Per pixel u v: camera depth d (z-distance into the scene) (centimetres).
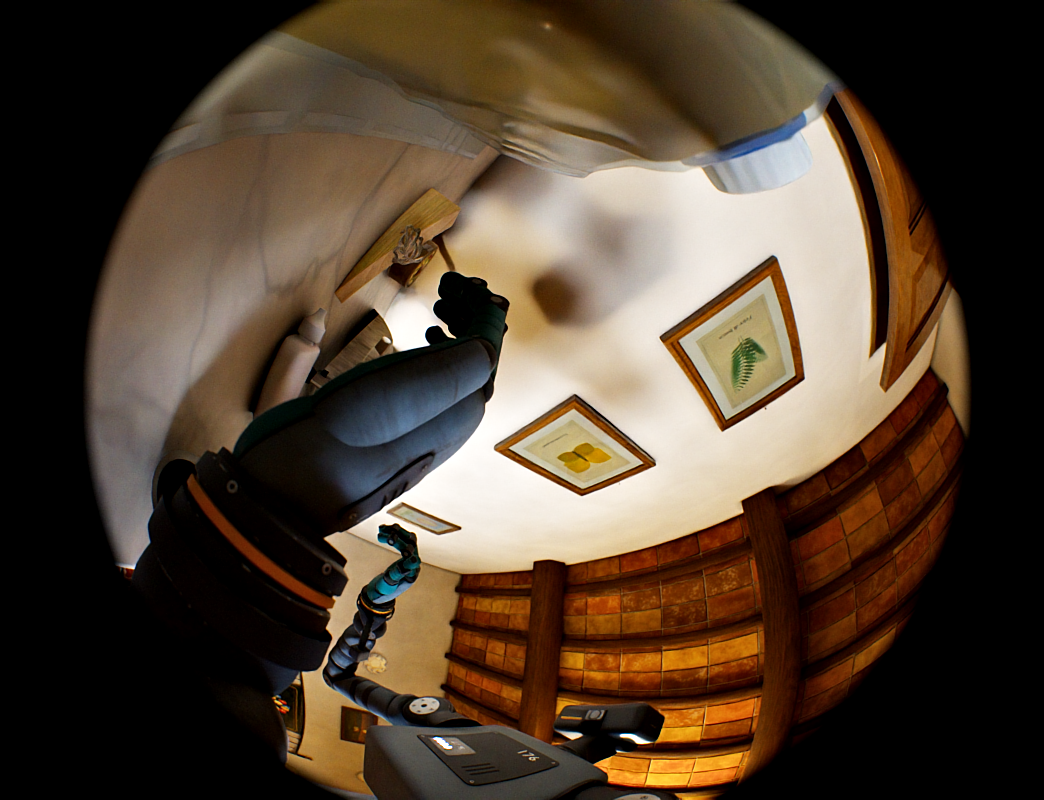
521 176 35.1
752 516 99.4
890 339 24.8
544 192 36.8
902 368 25.6
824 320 40.9
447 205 22.6
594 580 174.7
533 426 73.5
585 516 120.1
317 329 15.8
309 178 6.6
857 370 46.9
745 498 107.8
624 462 84.8
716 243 37.7
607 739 17.2
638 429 74.2
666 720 61.5
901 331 19.8
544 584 175.2
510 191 37.0
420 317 55.0
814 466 87.9
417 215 21.4
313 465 5.2
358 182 10.4
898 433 46.4
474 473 98.3
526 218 40.1
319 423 5.7
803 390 57.2
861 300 32.3
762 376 55.6
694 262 41.3
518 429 78.0
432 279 48.9
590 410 68.2
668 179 32.0
